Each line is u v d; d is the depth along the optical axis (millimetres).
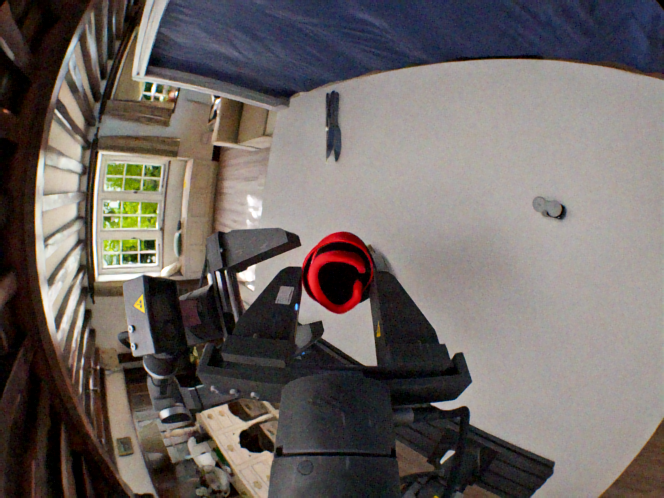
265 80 704
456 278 463
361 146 618
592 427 231
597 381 247
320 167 727
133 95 2662
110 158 2739
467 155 433
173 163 3464
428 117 483
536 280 352
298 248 807
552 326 326
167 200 3547
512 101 350
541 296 344
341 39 437
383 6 304
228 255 241
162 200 3514
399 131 537
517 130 355
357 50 475
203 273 348
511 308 384
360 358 639
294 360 647
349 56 517
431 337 146
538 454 299
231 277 268
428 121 484
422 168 505
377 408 100
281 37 448
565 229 311
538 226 347
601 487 164
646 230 196
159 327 177
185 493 1599
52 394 762
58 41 463
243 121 2101
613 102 204
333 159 689
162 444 1833
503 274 396
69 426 818
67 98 1133
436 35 357
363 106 605
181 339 200
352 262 183
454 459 99
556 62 265
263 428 2348
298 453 84
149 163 3238
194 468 1964
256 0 310
